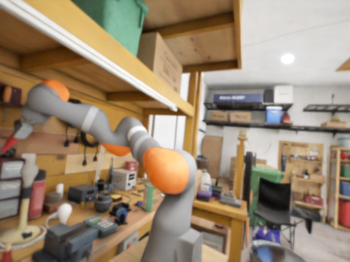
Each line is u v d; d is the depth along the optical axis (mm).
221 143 4647
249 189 1508
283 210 2805
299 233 3101
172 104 1232
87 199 1049
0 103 831
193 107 1750
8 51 845
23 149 943
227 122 4397
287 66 3329
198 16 1122
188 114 1628
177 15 1135
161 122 2486
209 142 4686
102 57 625
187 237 601
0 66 834
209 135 4977
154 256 592
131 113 1803
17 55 879
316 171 3906
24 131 725
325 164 3920
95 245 671
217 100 4458
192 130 1765
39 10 431
